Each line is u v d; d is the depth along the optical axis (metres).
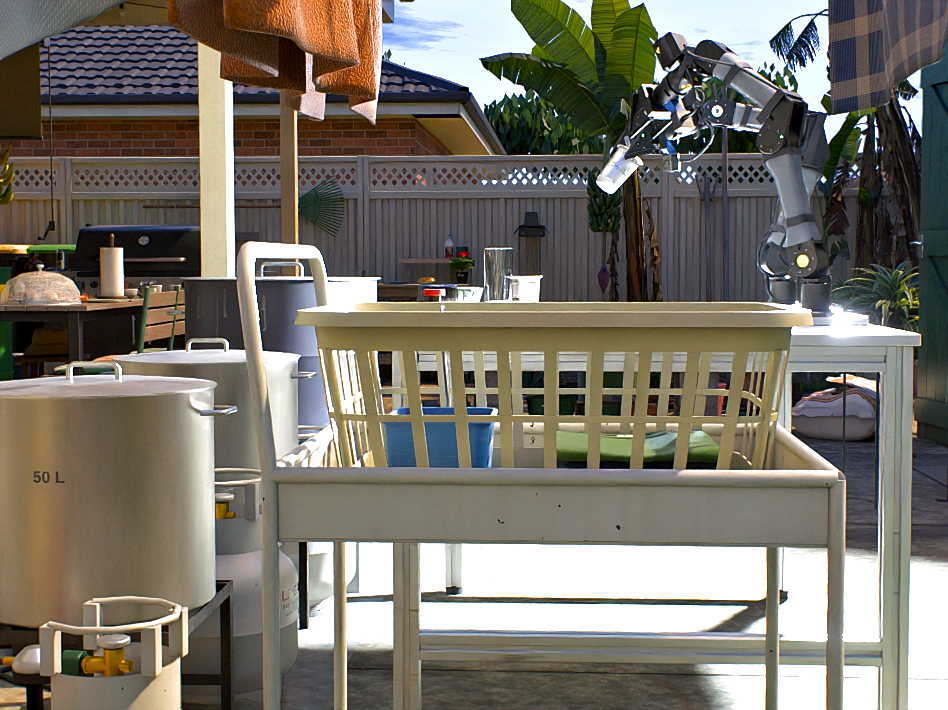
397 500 1.601
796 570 4.280
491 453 1.861
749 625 3.631
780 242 3.420
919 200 10.510
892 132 10.501
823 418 7.413
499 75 10.404
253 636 2.882
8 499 2.414
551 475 1.581
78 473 2.391
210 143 4.609
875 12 0.966
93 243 8.566
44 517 2.395
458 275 11.123
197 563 2.533
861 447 7.132
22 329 10.982
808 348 2.595
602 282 10.435
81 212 11.577
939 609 3.802
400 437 1.757
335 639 2.101
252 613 2.878
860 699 3.019
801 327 2.858
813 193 11.177
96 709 2.149
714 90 11.234
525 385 10.776
